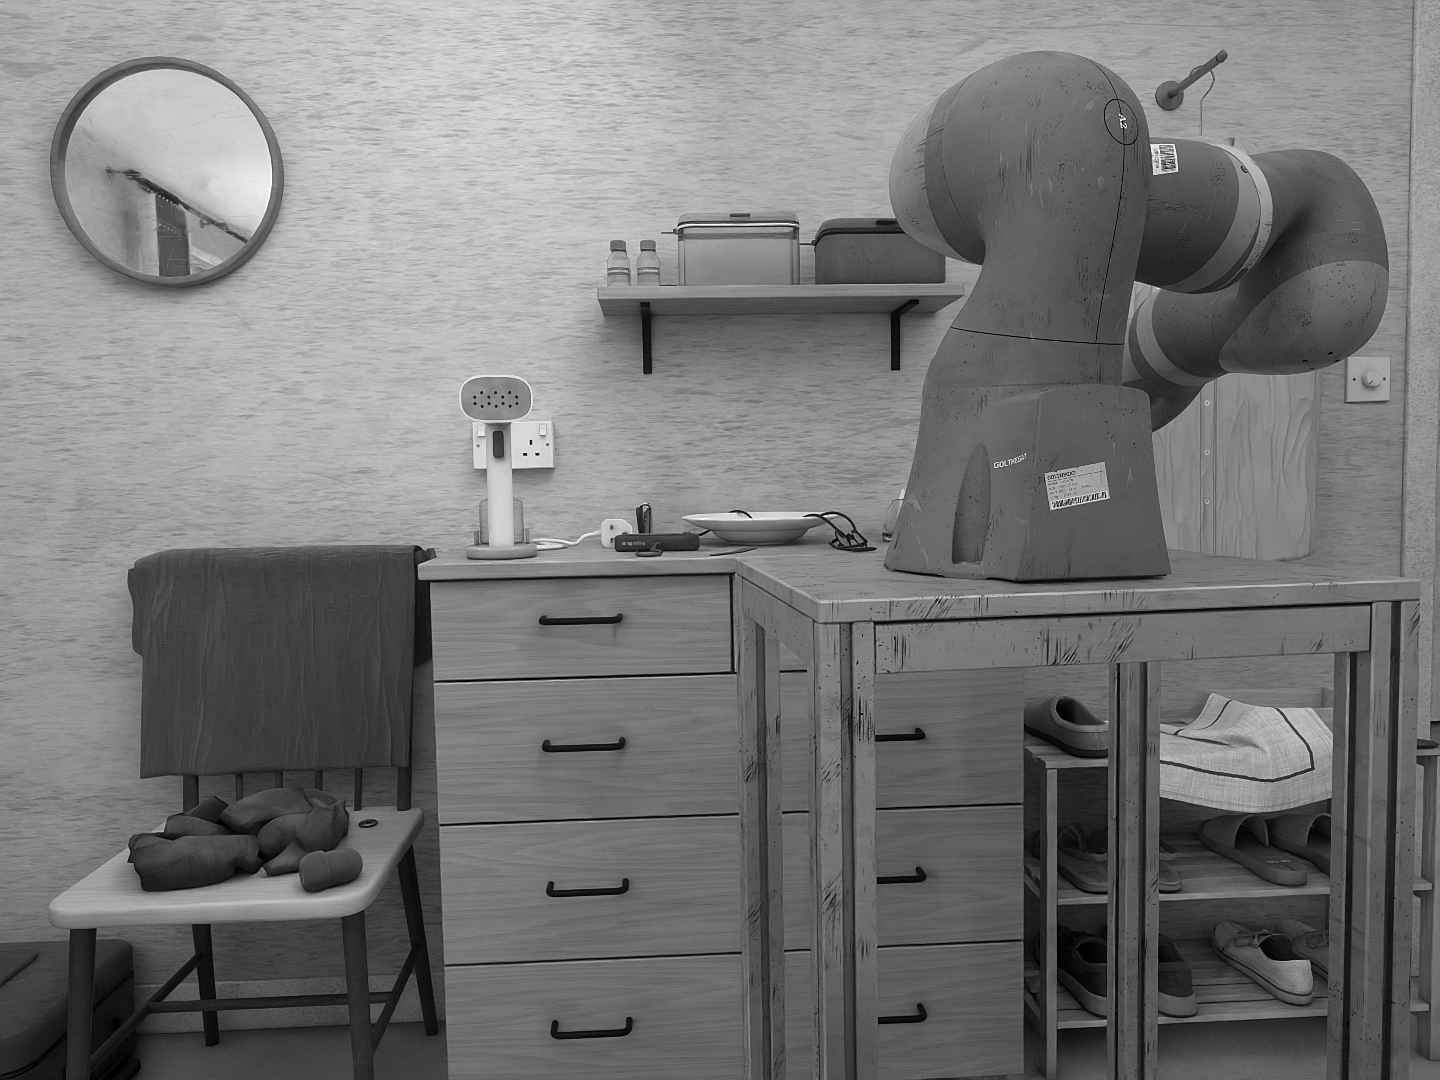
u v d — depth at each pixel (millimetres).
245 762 1773
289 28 1813
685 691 1474
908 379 1911
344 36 1819
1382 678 756
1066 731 1721
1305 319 1028
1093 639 725
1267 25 1906
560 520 1892
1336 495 1969
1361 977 773
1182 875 1776
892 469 1920
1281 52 1911
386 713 1788
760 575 917
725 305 1778
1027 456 781
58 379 1829
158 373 1838
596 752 1472
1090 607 721
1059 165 784
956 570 821
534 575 1440
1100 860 1704
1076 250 796
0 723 1860
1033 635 719
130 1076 1747
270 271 1837
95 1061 1476
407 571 1800
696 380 1890
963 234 879
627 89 1851
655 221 1868
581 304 1870
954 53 1879
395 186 1840
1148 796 1107
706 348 1887
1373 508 1975
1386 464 1971
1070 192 785
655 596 1463
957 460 845
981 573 808
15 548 1843
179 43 1805
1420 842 2008
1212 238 928
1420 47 1910
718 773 1484
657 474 1897
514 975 1486
